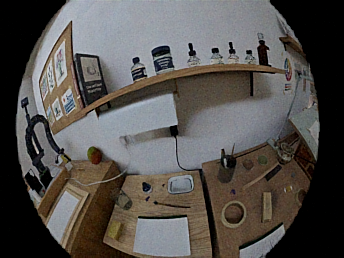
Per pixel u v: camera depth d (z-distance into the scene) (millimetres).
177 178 474
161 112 279
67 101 402
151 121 292
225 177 336
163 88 382
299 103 272
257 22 172
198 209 322
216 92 371
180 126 438
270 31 162
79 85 228
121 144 504
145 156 539
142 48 314
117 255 220
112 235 221
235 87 351
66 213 170
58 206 179
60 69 305
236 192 290
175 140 481
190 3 209
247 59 207
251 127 424
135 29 276
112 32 273
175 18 252
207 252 150
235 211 226
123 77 366
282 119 372
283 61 211
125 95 400
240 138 457
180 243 205
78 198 269
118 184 532
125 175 641
